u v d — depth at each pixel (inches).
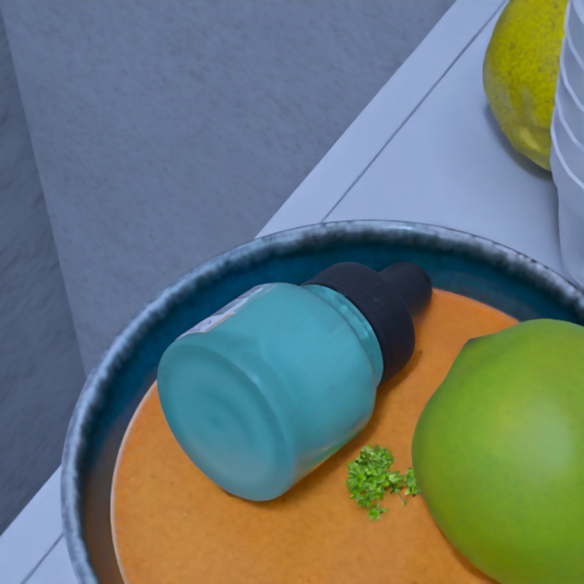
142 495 19.26
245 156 35.69
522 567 17.08
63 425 48.76
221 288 20.39
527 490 16.65
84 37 36.03
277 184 35.74
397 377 20.08
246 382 17.60
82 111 38.24
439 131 24.51
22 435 46.88
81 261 43.59
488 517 16.88
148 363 19.97
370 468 19.17
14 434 46.45
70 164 40.30
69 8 35.57
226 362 17.68
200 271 20.22
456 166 24.12
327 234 20.56
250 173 36.04
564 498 16.62
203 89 34.82
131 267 42.22
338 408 18.07
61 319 45.83
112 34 35.33
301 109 33.34
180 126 36.32
